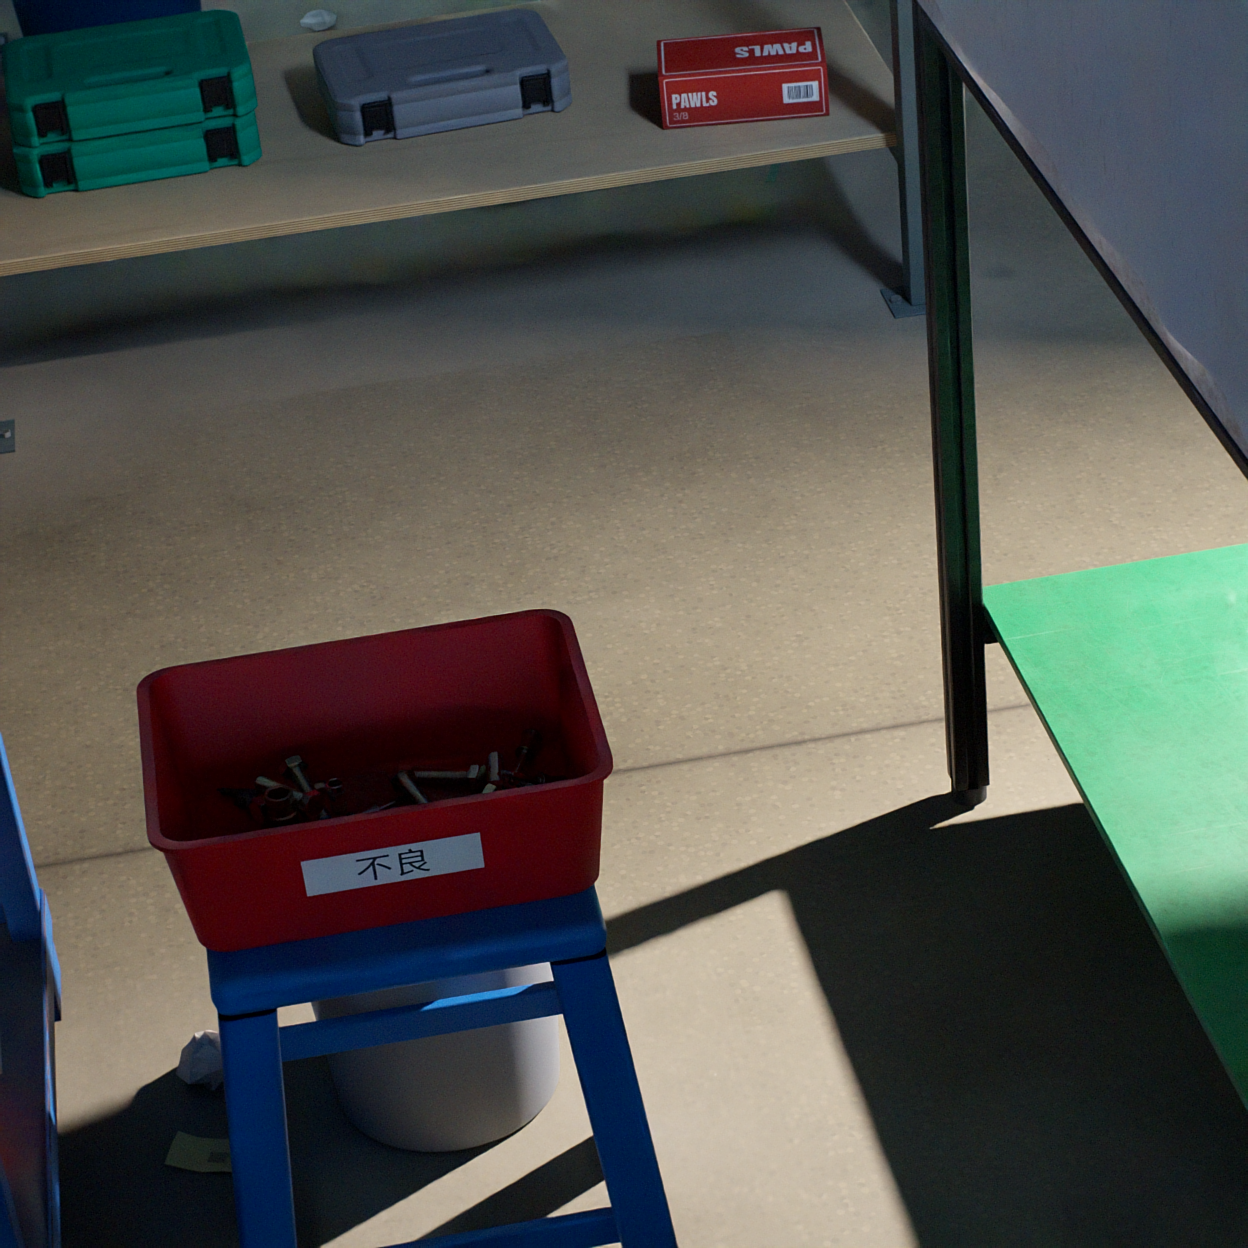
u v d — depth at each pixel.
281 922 2.204
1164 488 3.524
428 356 3.939
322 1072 2.807
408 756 2.385
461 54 4.020
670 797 3.112
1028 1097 2.702
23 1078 2.572
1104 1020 2.778
